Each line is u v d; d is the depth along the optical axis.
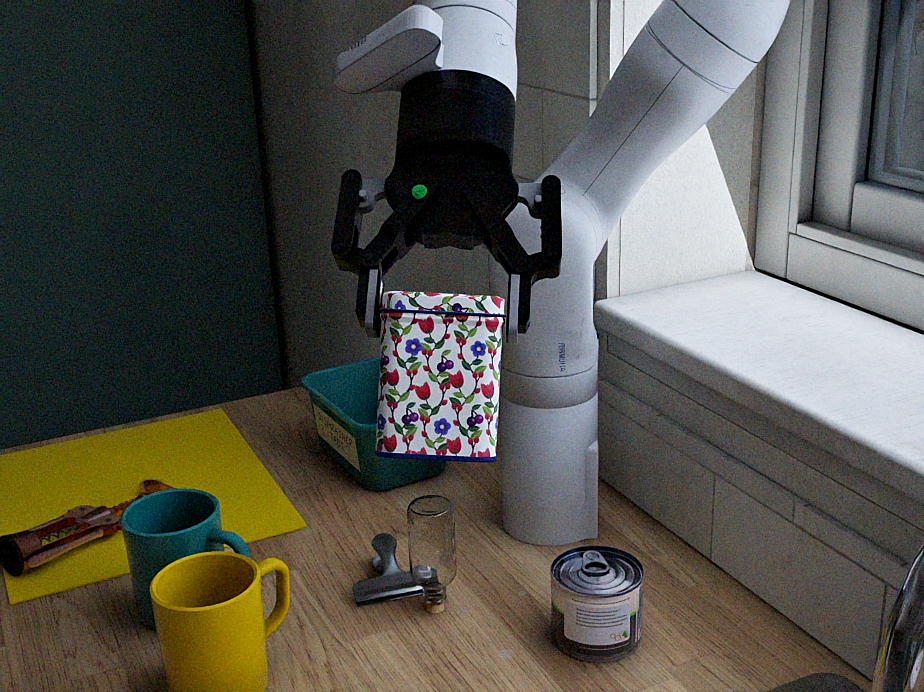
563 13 1.080
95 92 1.945
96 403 2.115
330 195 1.837
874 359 0.944
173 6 1.958
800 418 0.863
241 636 0.839
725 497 0.990
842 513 0.870
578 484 1.048
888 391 0.882
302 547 1.077
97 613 0.986
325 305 1.974
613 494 1.153
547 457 1.030
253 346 2.219
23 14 1.859
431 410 0.666
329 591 1.005
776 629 0.930
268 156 2.122
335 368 1.274
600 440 1.170
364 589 0.988
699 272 1.162
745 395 0.919
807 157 1.099
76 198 1.985
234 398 2.235
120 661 0.920
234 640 0.836
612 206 1.008
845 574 0.867
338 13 1.648
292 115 1.940
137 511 0.973
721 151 1.127
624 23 1.033
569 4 1.067
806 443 0.893
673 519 1.072
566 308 0.976
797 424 0.868
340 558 1.056
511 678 0.882
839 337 0.994
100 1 1.904
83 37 1.910
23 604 1.003
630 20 1.035
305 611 0.977
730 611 0.956
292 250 2.095
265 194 2.191
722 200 1.147
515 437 1.038
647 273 1.133
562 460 1.032
